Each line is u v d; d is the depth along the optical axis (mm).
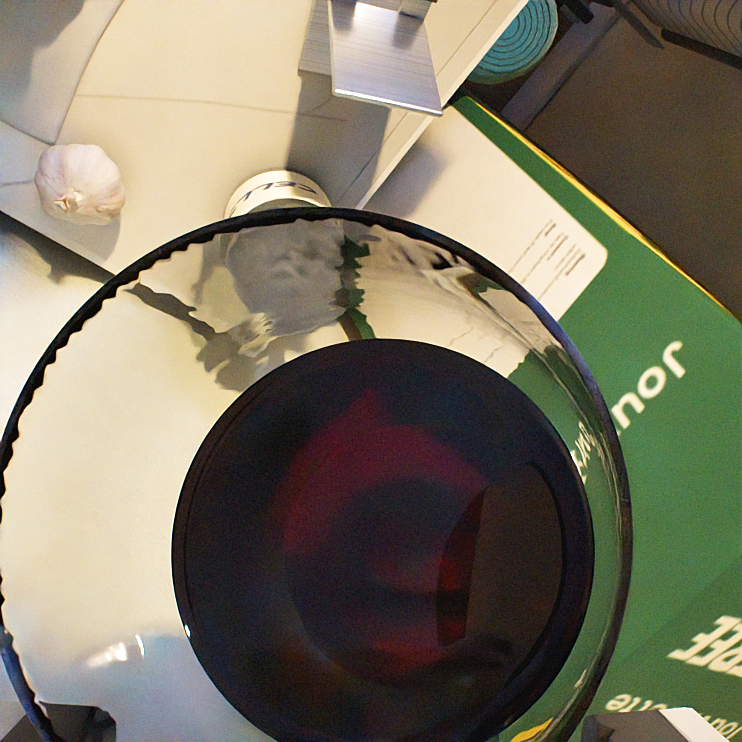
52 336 476
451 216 713
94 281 564
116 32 464
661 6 838
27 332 462
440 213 734
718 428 374
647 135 1009
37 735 86
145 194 525
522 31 739
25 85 470
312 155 530
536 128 1257
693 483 374
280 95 504
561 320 517
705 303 415
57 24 454
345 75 404
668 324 433
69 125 490
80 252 539
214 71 488
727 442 366
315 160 532
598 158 1078
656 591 365
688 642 365
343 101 513
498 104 1348
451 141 781
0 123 481
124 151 506
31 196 511
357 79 405
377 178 547
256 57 488
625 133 1052
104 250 541
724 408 376
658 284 452
